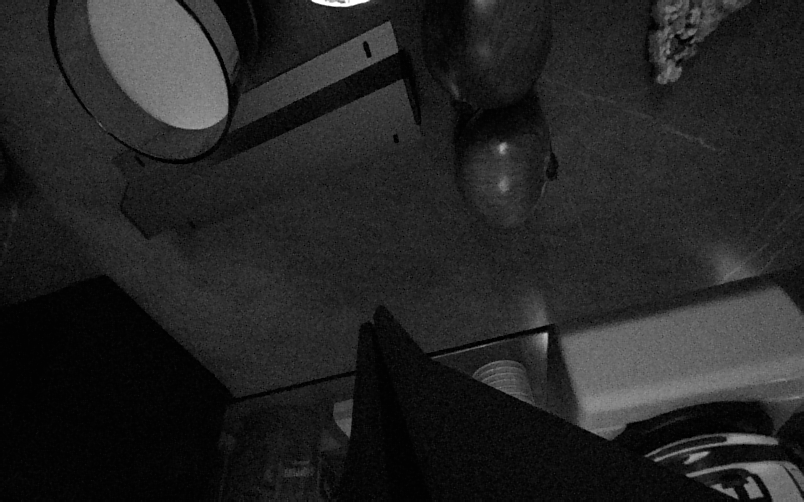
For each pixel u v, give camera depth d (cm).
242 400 59.4
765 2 25.4
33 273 39.0
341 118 26.7
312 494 68.4
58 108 28.4
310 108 27.3
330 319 45.3
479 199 25.8
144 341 42.4
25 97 27.8
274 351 49.1
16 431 29.7
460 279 41.6
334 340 48.0
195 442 46.9
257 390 55.1
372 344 7.4
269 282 40.9
